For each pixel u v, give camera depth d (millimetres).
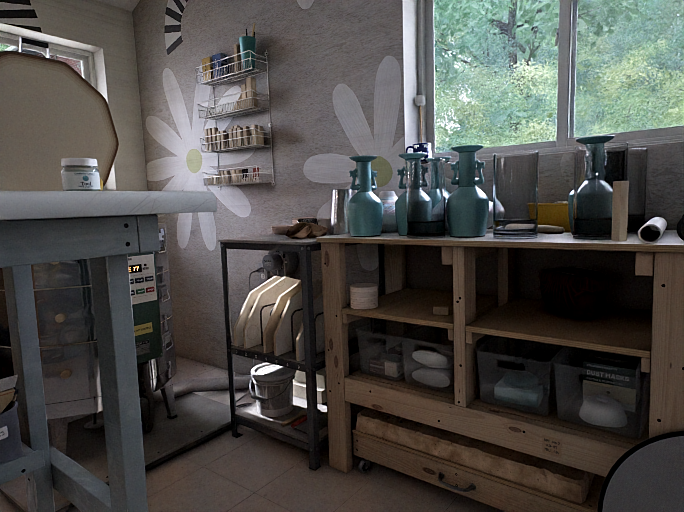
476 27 10643
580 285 1447
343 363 1781
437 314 1612
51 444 2063
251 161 2682
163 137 3175
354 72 2196
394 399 1655
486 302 1776
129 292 814
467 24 10334
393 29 2051
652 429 1188
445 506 1617
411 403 1613
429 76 2138
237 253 2844
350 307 1771
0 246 635
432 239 1494
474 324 1472
